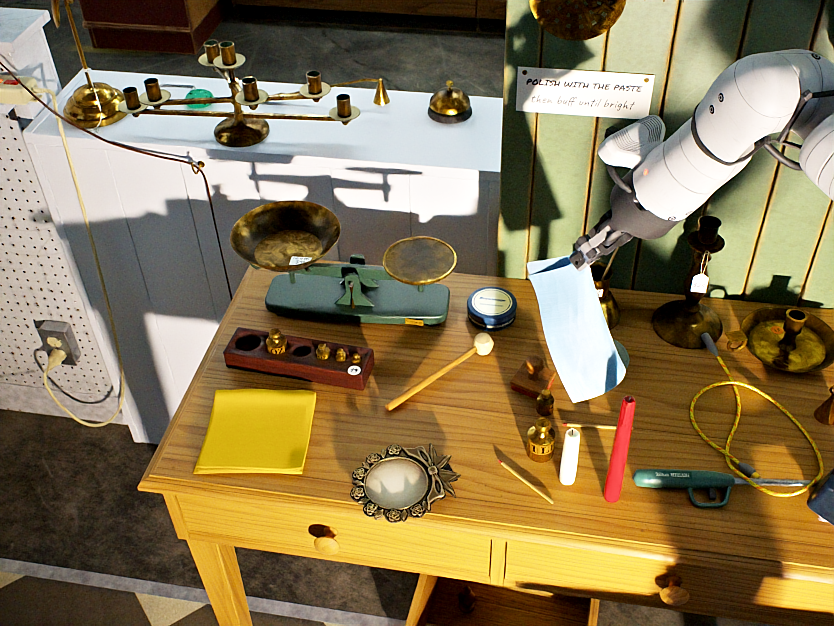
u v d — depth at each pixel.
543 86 1.325
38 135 1.756
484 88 3.689
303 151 1.689
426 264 1.437
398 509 1.211
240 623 1.559
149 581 2.063
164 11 3.851
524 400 1.364
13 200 1.955
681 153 0.884
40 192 1.926
